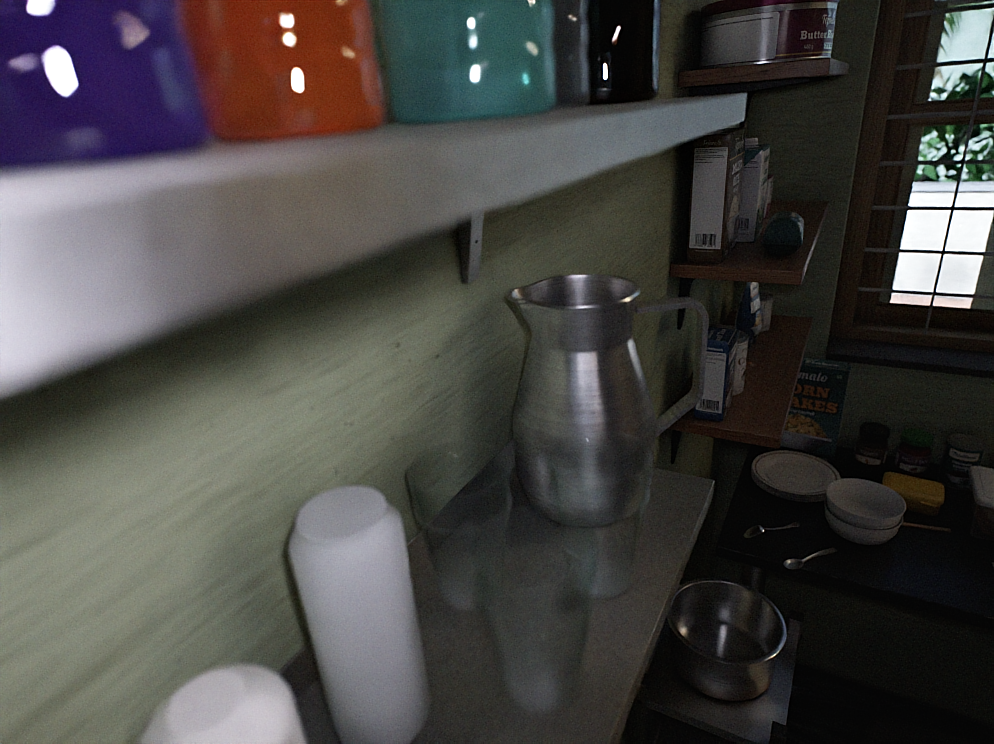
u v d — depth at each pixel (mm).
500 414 564
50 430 237
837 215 1478
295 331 337
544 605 434
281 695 218
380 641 302
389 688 315
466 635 415
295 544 291
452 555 490
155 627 288
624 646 397
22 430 228
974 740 1163
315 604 291
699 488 547
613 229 761
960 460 1449
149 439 272
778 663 1233
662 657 1266
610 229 752
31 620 240
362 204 111
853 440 1660
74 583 253
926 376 1516
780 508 1459
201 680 215
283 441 340
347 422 384
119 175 95
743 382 1210
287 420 341
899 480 1441
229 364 303
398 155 118
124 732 281
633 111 230
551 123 173
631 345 476
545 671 384
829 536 1357
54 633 248
